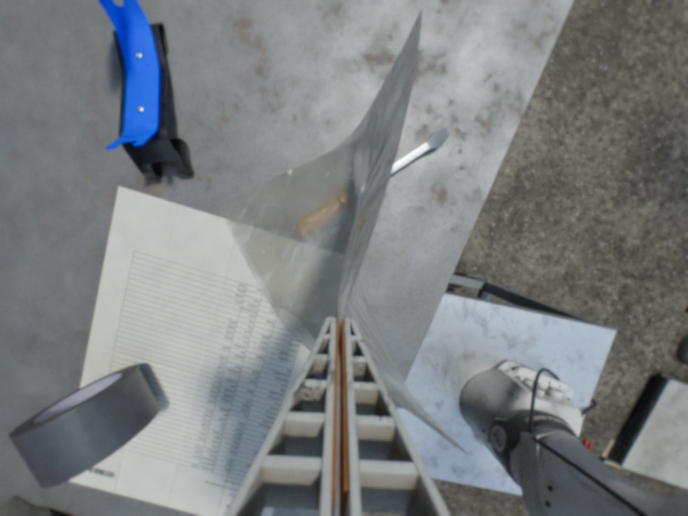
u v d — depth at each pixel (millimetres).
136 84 292
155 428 375
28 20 306
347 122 320
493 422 464
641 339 1198
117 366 362
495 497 1309
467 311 530
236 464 383
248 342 358
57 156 326
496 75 313
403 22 306
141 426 302
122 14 280
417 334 357
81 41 309
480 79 314
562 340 538
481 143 324
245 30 307
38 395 369
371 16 305
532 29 307
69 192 332
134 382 313
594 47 1037
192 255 342
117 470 384
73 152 325
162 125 280
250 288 348
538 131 1079
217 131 322
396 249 341
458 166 327
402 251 341
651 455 1210
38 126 321
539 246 1142
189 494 389
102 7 304
